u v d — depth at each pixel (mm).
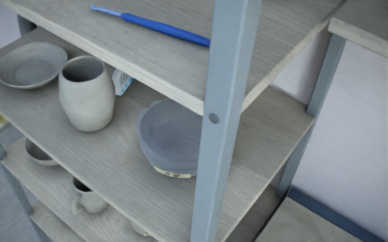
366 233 855
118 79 723
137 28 392
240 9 238
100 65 668
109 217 905
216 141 333
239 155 672
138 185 616
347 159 805
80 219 895
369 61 644
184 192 612
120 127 702
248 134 708
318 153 849
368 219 864
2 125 2158
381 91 662
